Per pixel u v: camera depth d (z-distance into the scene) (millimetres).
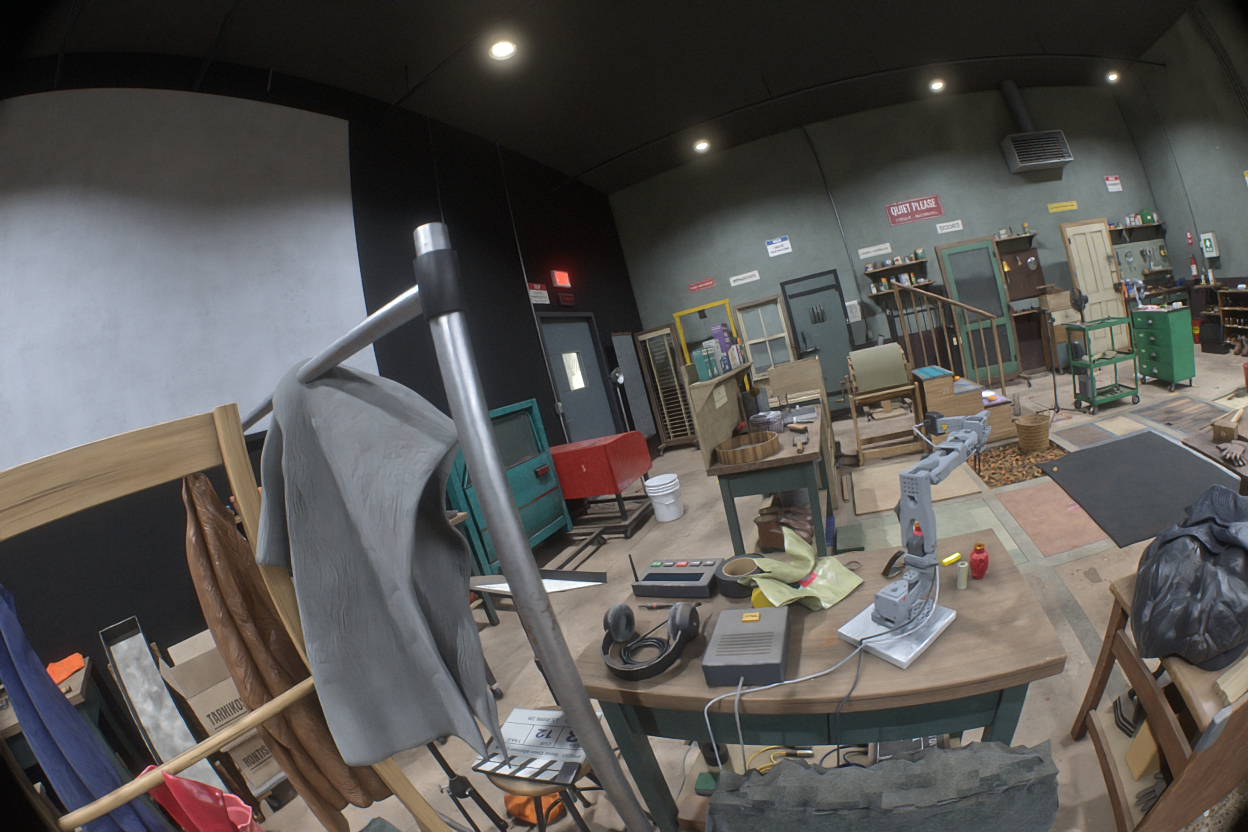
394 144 3103
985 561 619
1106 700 652
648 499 4248
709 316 6814
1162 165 2531
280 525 510
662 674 698
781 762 501
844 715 572
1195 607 280
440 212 3576
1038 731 748
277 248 2116
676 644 721
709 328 6853
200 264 1610
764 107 4913
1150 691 351
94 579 822
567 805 823
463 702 506
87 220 825
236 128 1701
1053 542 1599
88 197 791
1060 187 4037
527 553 396
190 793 234
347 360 2585
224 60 1447
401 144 3178
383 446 471
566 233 5616
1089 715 587
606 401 5948
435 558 555
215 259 1704
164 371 1406
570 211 5818
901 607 578
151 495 1268
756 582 806
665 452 7066
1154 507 1261
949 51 3335
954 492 2613
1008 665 416
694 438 6770
